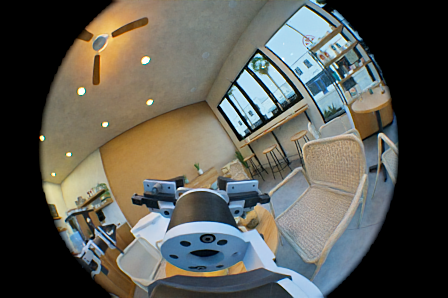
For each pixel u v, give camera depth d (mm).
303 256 188
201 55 1646
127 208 1628
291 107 1619
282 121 1732
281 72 1444
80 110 560
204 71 2197
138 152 2197
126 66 860
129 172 1946
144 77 1340
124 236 1033
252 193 119
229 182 124
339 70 443
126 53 658
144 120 2448
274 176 1937
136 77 1206
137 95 1584
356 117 478
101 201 1164
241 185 123
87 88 477
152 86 1679
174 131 2795
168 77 1749
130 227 1468
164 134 2645
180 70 1764
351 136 200
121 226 1174
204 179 2587
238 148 3478
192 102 3270
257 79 1925
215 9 618
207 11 633
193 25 853
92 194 1032
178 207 67
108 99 1050
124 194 1711
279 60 1274
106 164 1653
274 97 1861
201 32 1065
